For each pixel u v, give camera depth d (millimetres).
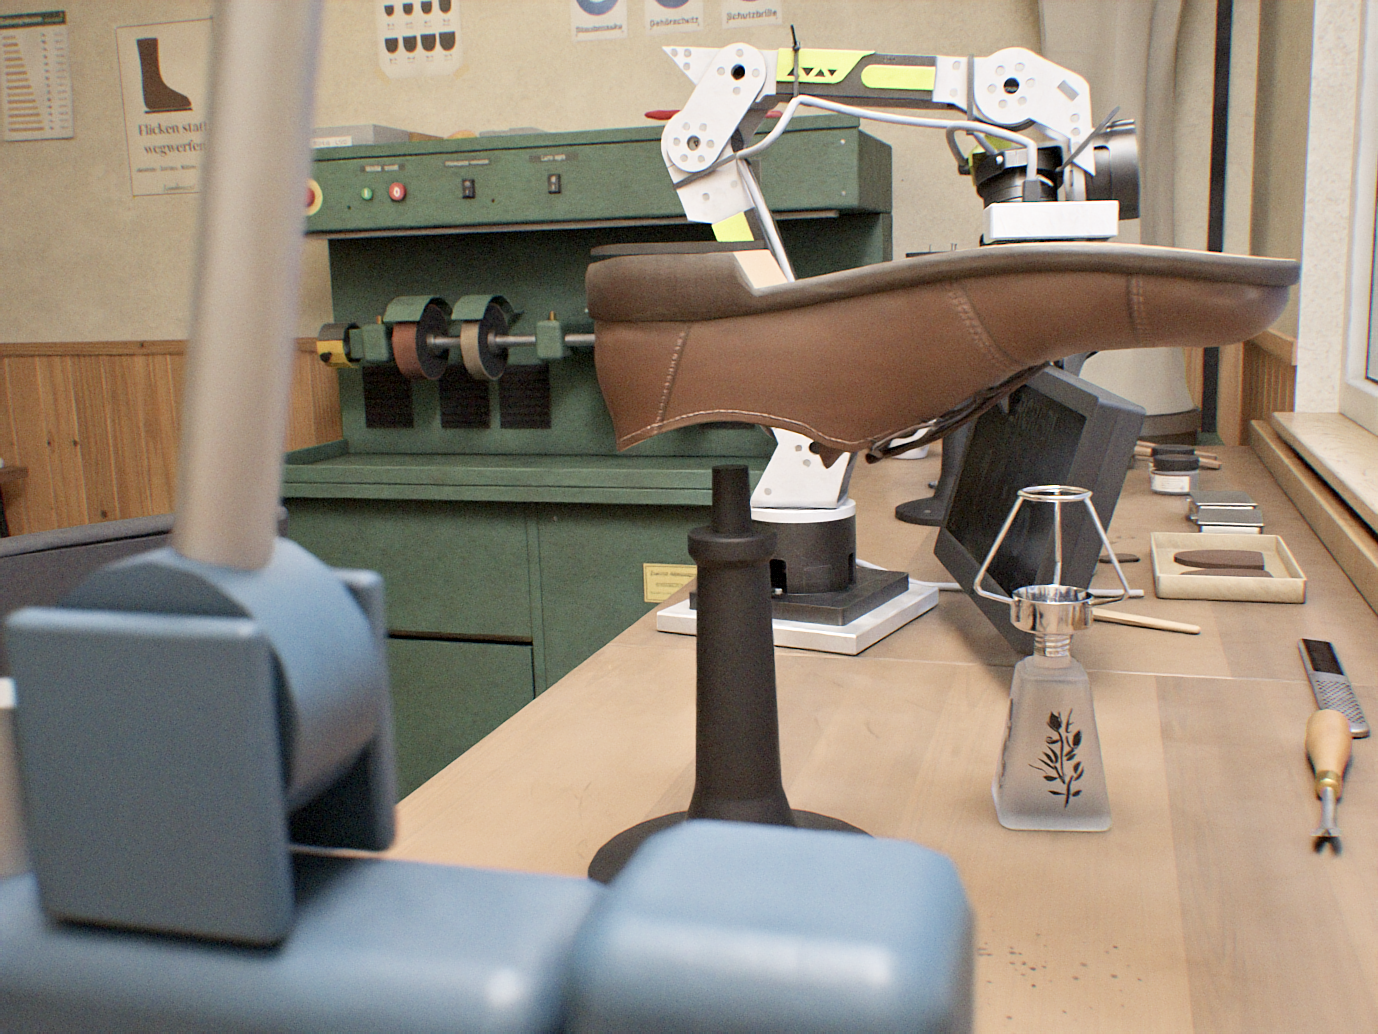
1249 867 668
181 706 182
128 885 191
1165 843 698
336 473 2681
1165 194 2406
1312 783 772
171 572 188
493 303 2801
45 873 195
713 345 592
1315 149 1885
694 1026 162
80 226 3437
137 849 189
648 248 592
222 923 187
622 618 2622
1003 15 2717
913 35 2773
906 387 576
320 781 199
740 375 592
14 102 3420
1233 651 1033
